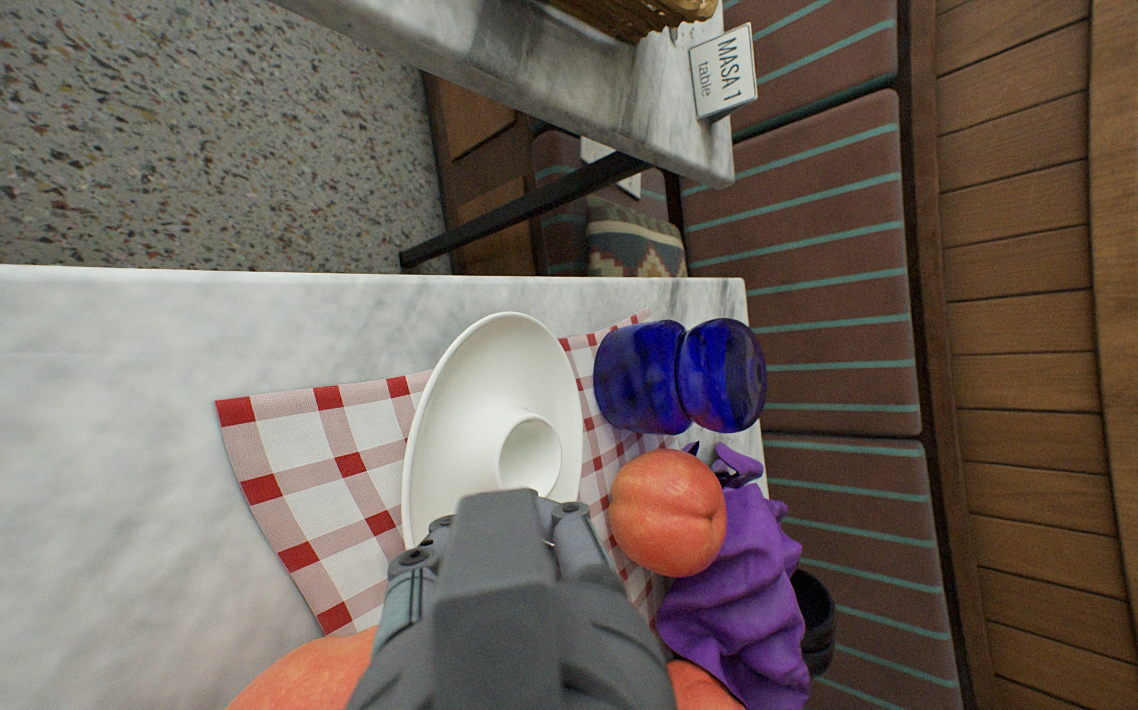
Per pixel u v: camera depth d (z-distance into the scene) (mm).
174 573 148
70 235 657
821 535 935
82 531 135
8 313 128
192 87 765
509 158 865
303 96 886
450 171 994
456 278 235
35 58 653
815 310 889
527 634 52
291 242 850
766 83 896
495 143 886
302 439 174
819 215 867
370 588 191
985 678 827
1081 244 731
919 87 776
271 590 167
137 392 144
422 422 204
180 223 738
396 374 205
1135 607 745
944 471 816
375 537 193
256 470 163
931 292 794
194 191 754
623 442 340
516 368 251
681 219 1114
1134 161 687
